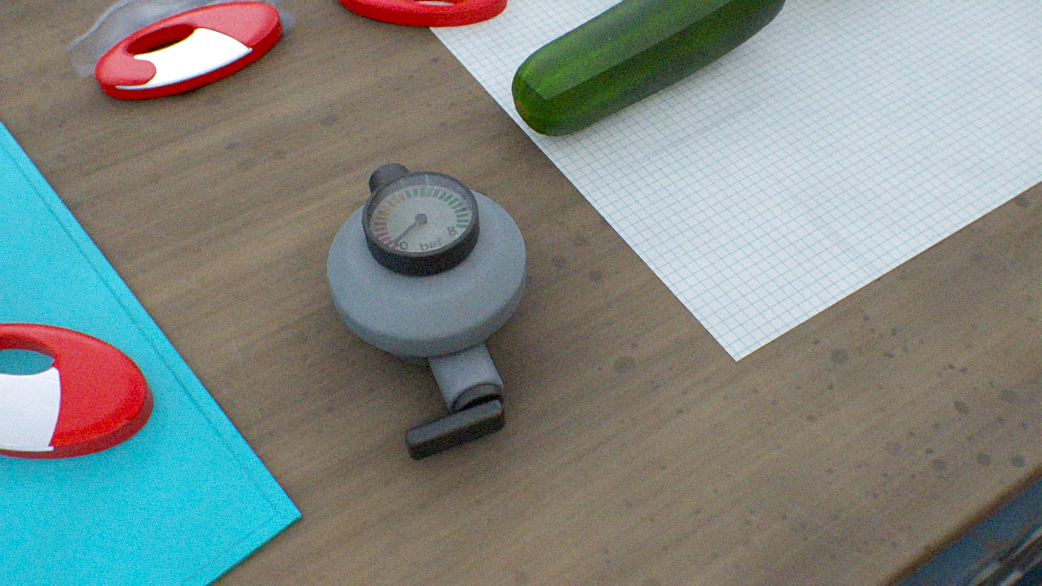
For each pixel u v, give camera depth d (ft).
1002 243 1.320
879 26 1.625
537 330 1.241
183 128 1.494
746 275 1.291
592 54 1.379
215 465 1.119
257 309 1.270
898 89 1.523
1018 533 1.251
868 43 1.597
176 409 1.167
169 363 1.210
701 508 1.082
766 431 1.143
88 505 1.090
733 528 1.067
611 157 1.437
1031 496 1.283
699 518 1.075
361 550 1.058
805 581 1.028
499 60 1.585
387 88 1.546
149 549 1.056
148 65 1.542
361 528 1.074
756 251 1.317
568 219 1.361
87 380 1.159
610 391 1.181
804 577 1.031
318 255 1.327
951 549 1.238
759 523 1.070
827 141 1.451
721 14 1.437
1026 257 1.304
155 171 1.436
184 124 1.500
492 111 1.507
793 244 1.324
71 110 1.525
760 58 1.577
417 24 1.638
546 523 1.074
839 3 1.667
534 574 1.038
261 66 1.586
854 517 1.073
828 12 1.651
